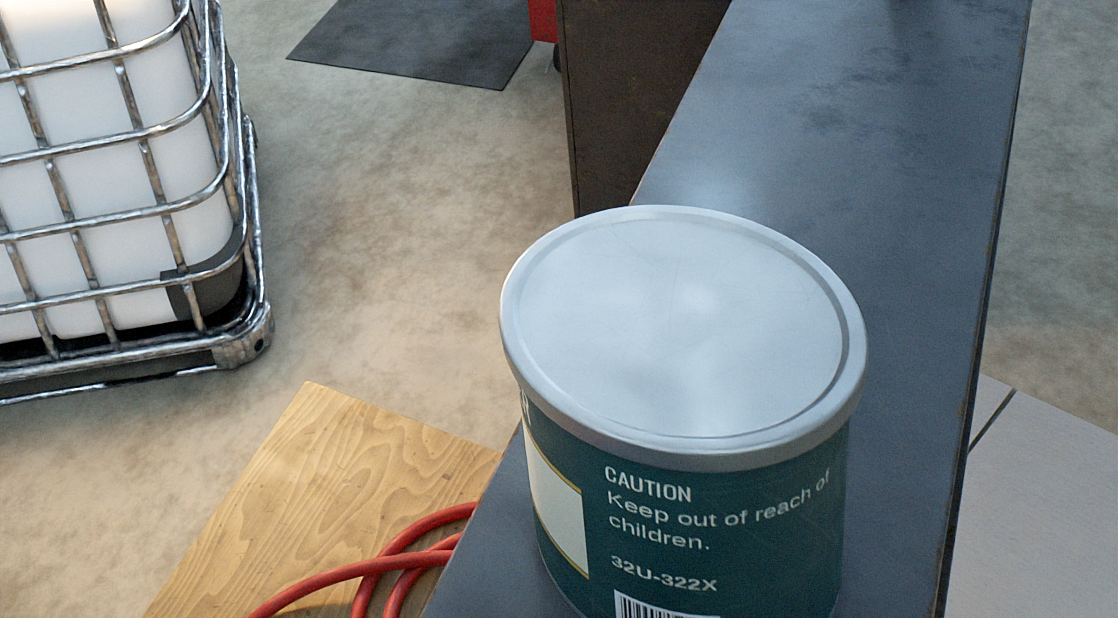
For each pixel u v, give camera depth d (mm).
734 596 358
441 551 1237
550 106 3328
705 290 376
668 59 2301
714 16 2191
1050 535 1929
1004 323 2317
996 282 2408
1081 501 1964
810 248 531
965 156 557
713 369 348
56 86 2371
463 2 3962
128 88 2345
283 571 1293
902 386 457
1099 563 1871
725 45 685
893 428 442
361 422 1449
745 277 377
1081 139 2701
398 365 2617
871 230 531
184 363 2791
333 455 1415
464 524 1288
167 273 2601
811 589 365
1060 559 1892
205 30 2706
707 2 2185
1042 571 1882
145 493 2480
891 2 682
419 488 1344
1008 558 1913
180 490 2463
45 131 2428
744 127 616
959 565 1923
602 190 2581
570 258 404
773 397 335
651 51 2315
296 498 1374
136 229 2555
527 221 2928
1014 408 2143
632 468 343
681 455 326
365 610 1220
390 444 1408
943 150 565
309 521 1342
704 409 337
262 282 2804
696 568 354
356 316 2785
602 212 418
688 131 625
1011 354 2252
